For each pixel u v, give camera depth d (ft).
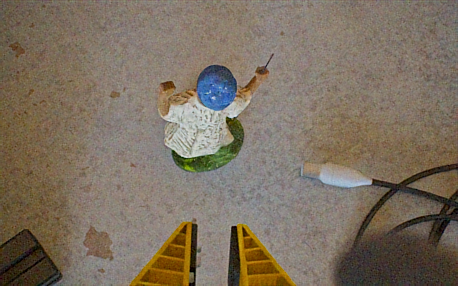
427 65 1.710
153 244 1.556
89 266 1.533
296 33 1.693
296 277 1.573
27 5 1.640
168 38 1.658
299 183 1.618
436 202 1.641
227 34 1.674
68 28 1.638
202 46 1.662
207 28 1.672
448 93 1.700
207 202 1.588
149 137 1.605
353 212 1.617
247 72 1.660
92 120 1.599
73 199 1.559
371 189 1.632
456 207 1.622
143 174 1.586
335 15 1.712
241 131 1.597
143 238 1.557
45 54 1.620
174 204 1.579
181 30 1.665
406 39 1.718
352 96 1.674
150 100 1.623
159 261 0.814
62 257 1.531
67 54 1.625
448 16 1.742
